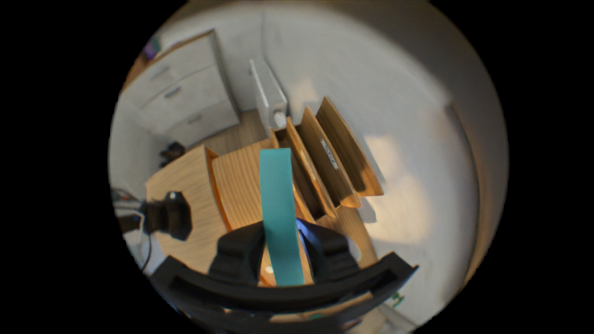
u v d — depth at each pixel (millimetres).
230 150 1018
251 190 254
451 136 63
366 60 124
